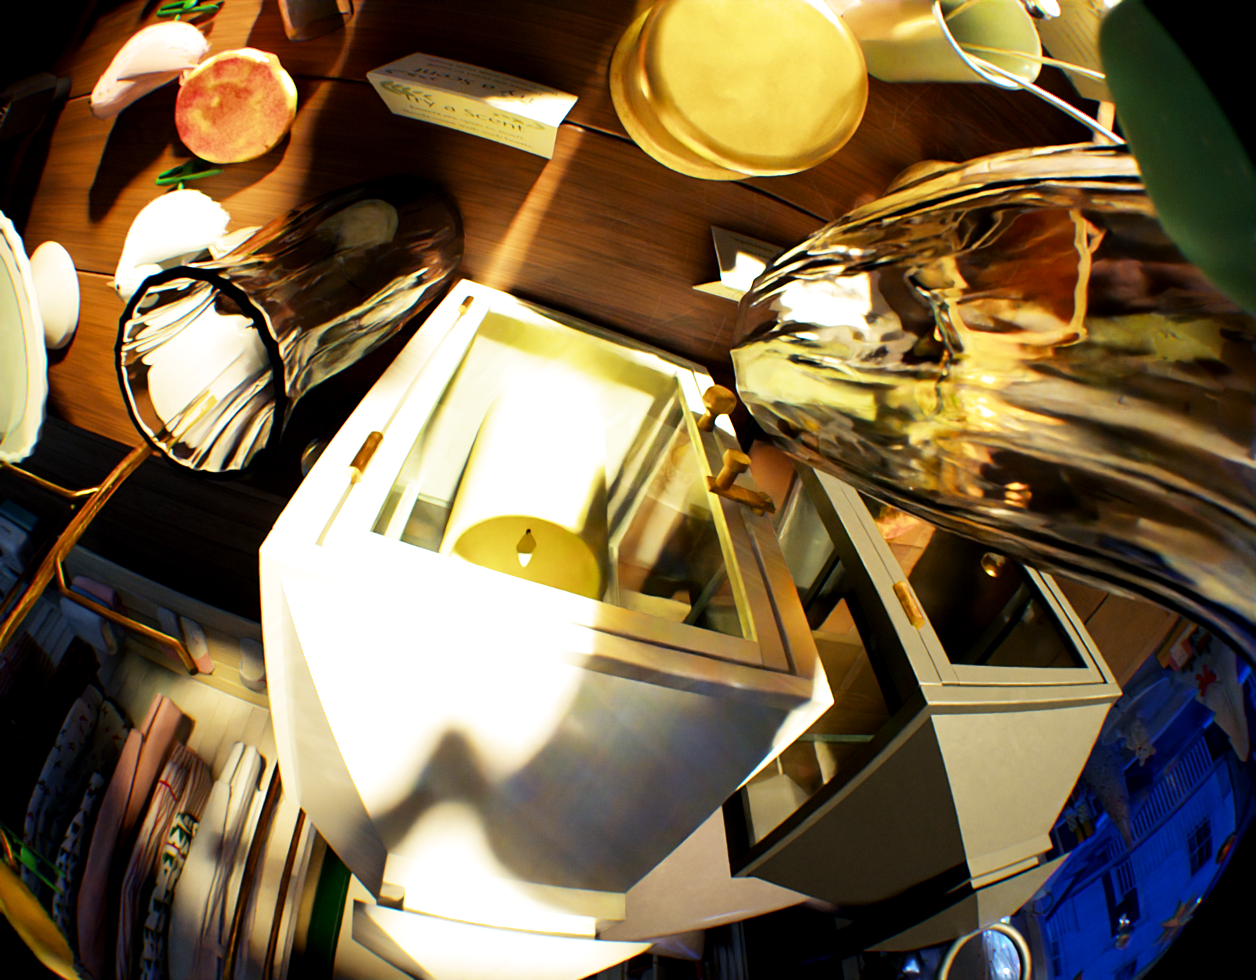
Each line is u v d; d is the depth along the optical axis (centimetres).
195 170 25.2
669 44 17.1
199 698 157.6
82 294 29.2
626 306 32.7
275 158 26.5
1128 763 113.9
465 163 27.8
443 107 23.1
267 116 23.1
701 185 28.7
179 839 83.1
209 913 75.0
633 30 23.2
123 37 17.7
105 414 35.2
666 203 29.3
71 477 129.5
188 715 150.4
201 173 25.0
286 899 117.5
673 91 18.3
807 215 29.5
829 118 18.5
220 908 85.3
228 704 161.7
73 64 16.9
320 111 25.2
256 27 21.0
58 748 78.3
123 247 27.9
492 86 22.8
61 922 41.1
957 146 25.9
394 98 22.9
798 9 15.8
